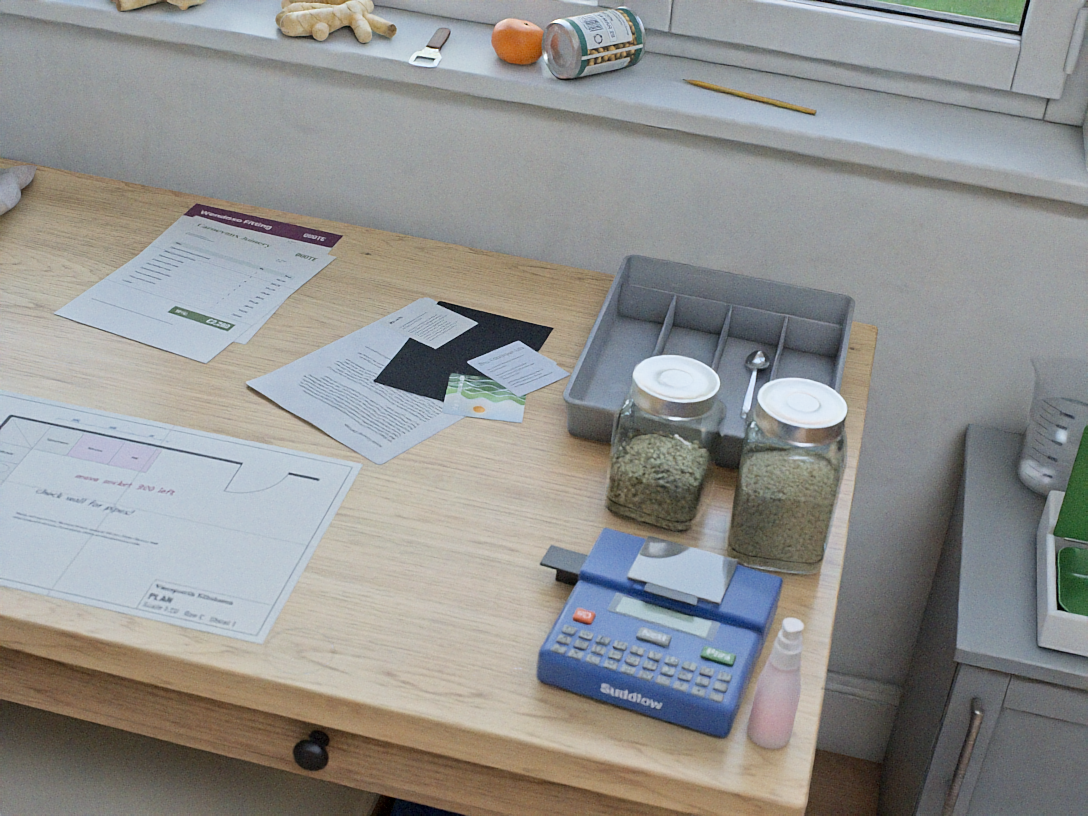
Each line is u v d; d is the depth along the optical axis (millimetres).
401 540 1657
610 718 1472
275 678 1478
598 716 1473
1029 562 1931
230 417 1809
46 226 2131
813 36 2096
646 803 1443
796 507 1620
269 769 2013
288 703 1483
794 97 2097
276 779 2000
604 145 2118
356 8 2135
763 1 2090
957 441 2217
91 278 2031
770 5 2089
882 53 2086
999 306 2102
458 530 1678
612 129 2104
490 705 1473
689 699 1445
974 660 1799
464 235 2234
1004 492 2046
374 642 1528
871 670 2450
